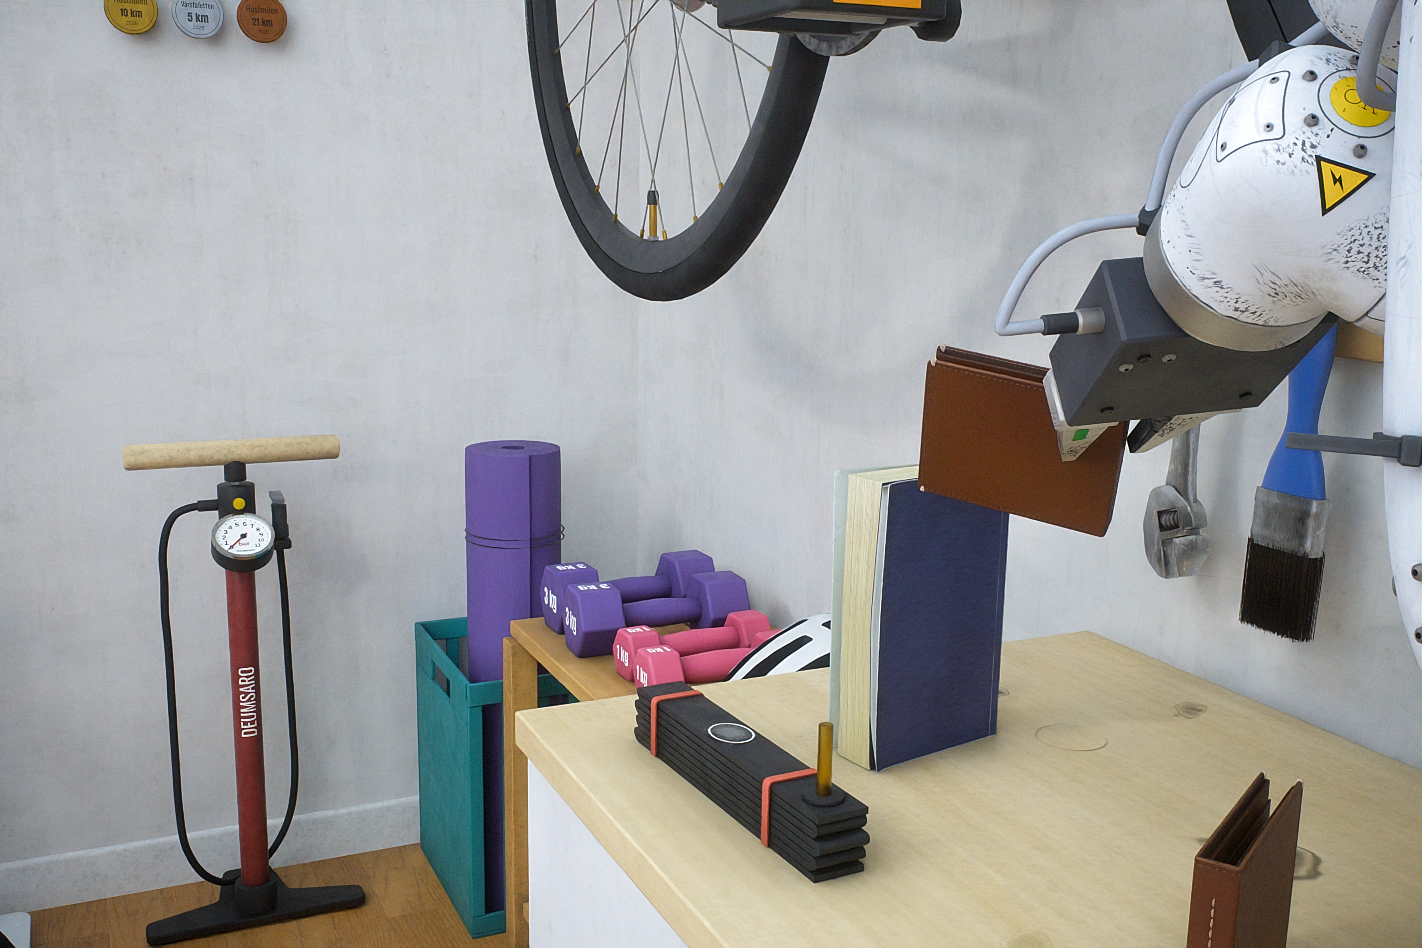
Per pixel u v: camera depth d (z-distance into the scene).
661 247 1.267
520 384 1.964
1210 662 1.039
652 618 1.561
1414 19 0.277
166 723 1.841
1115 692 0.982
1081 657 1.058
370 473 1.896
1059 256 1.164
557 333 1.973
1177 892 0.693
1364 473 0.904
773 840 0.729
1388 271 0.292
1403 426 0.283
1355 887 0.702
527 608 1.723
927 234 1.338
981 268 1.264
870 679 0.826
